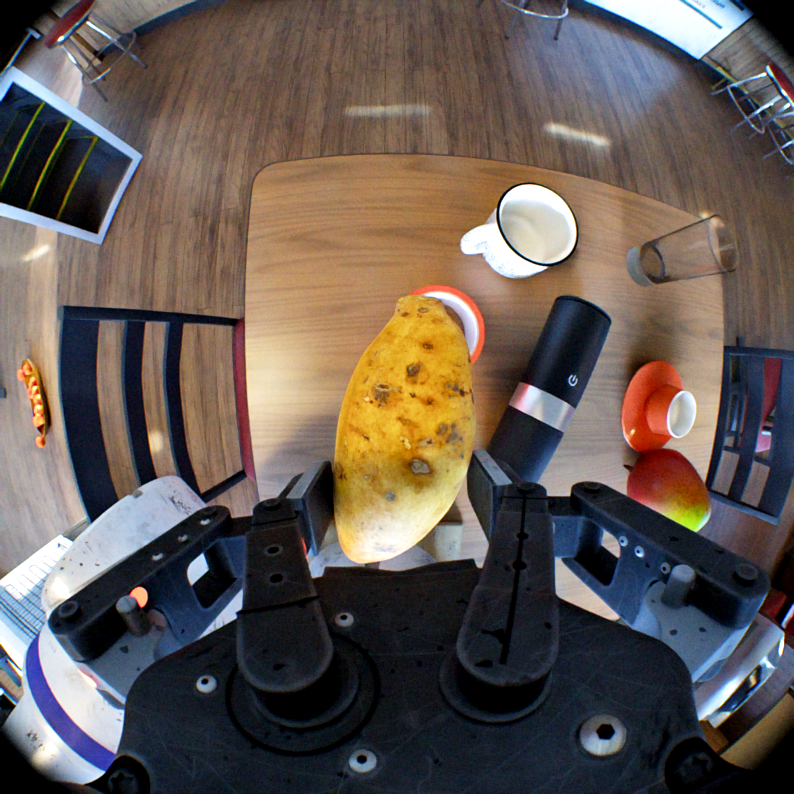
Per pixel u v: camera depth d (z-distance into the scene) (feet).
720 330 1.160
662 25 2.035
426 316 0.354
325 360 1.161
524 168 1.058
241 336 2.104
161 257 3.357
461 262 1.117
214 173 3.211
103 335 3.476
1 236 3.000
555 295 1.137
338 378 1.171
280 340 1.148
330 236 1.096
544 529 0.175
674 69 2.754
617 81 2.951
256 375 1.165
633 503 0.206
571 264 1.119
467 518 1.261
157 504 0.501
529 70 2.997
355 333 1.149
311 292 1.125
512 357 1.170
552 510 0.250
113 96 2.764
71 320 0.901
